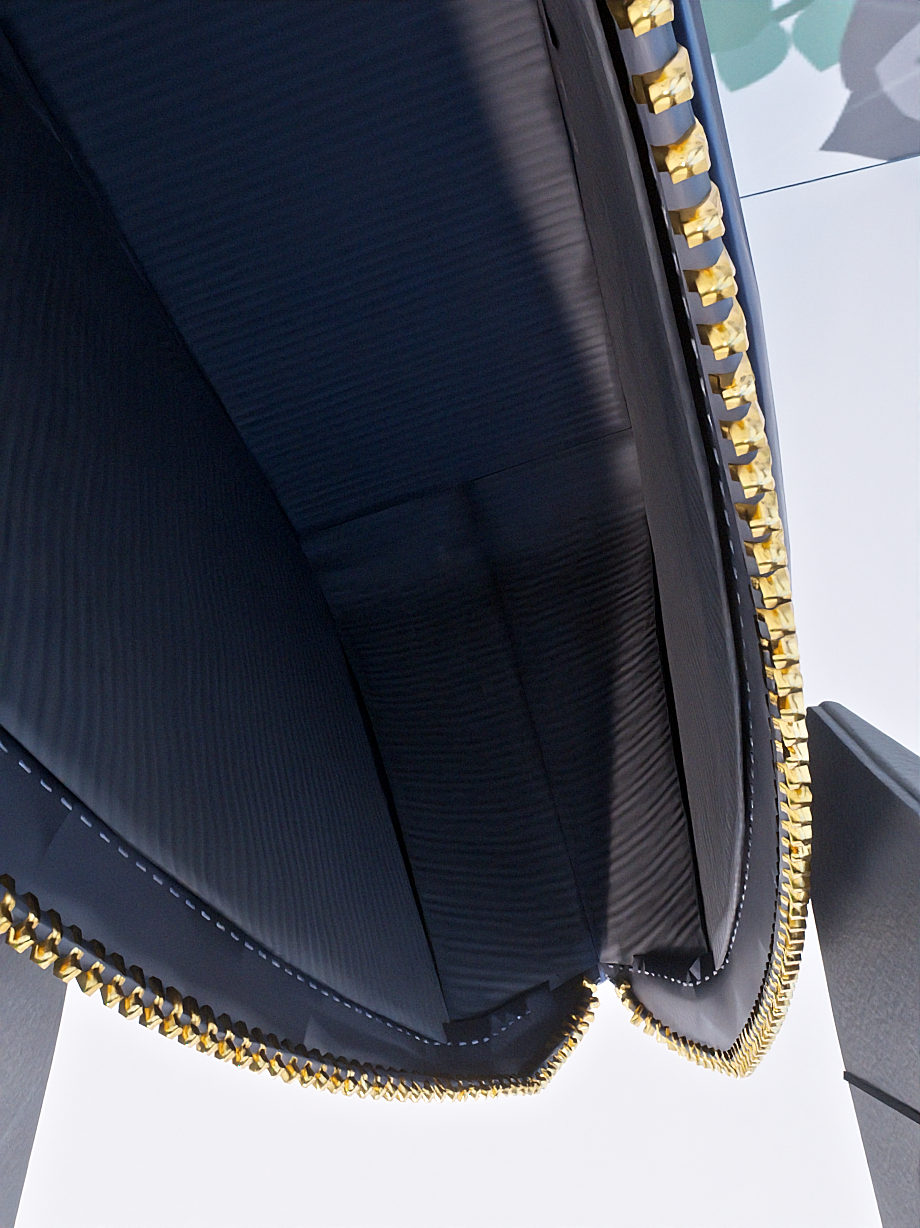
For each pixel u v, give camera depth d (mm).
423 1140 266
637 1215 241
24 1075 78
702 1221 235
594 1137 249
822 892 87
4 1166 75
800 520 267
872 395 268
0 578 77
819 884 88
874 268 276
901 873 73
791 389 277
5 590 77
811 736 89
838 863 83
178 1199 289
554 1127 253
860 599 256
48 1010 81
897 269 274
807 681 256
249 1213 280
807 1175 229
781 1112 234
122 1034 310
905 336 268
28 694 74
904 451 261
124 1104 304
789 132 273
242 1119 287
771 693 58
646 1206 241
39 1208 307
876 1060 77
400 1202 264
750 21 239
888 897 75
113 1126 303
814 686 255
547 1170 251
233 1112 289
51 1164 309
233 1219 281
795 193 291
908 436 261
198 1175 289
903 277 272
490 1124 260
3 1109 74
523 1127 256
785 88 258
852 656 253
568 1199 248
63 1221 302
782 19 238
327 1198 272
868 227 280
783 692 56
